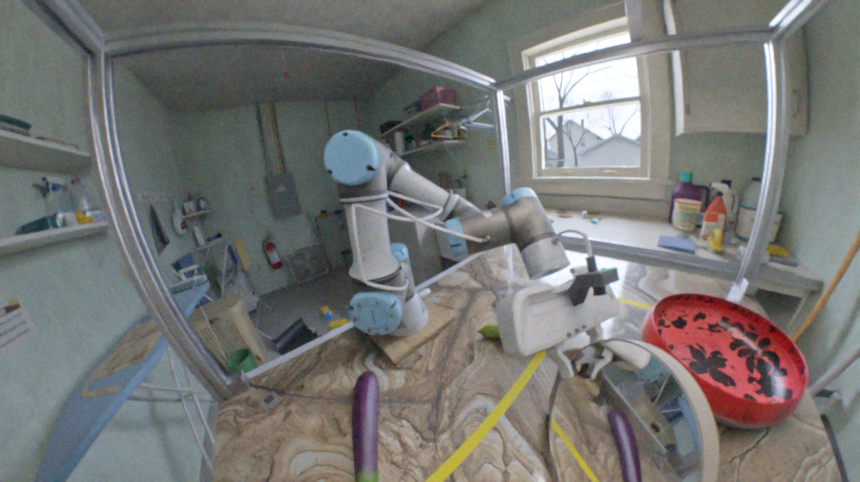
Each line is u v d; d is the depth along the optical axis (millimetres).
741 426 100
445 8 1278
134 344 374
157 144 1094
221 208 2071
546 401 281
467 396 317
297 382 356
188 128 1599
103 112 107
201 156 1787
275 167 2460
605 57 454
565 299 242
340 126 2954
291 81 1902
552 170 1454
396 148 2450
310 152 2743
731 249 485
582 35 943
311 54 1543
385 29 1455
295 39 292
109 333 400
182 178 1568
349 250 3362
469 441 243
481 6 1267
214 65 1117
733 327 231
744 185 565
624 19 708
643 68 806
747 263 320
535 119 1410
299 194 2754
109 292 466
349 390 344
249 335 1280
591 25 837
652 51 360
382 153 282
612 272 188
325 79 2101
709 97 461
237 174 2140
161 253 1010
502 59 1363
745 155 526
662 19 570
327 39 332
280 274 2724
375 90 2772
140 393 440
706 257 492
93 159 111
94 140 107
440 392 331
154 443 367
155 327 485
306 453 222
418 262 1840
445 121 2037
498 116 804
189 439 578
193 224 1684
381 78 2426
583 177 1245
